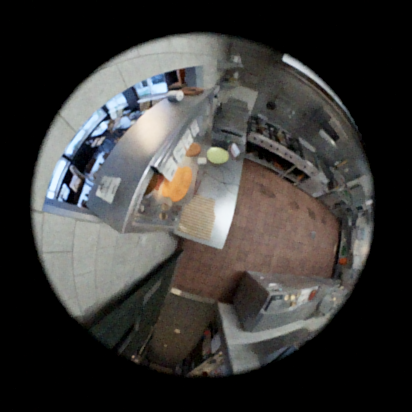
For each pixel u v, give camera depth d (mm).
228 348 337
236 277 1510
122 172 272
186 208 872
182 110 354
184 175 930
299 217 1745
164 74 986
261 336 435
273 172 2004
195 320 1248
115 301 258
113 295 256
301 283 847
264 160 1857
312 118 690
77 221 135
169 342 952
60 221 79
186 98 400
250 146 1889
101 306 155
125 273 379
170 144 300
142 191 282
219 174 949
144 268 604
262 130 1176
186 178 918
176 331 1120
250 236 1687
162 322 1190
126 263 390
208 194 902
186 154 986
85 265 147
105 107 1610
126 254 388
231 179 937
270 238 1665
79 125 65
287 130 1293
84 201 1064
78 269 115
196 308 1343
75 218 129
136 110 2006
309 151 1236
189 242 1675
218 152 974
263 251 1611
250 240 1670
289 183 1946
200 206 876
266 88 729
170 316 1261
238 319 857
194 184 925
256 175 1972
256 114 1334
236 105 957
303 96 464
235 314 983
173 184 909
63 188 1185
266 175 1978
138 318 297
